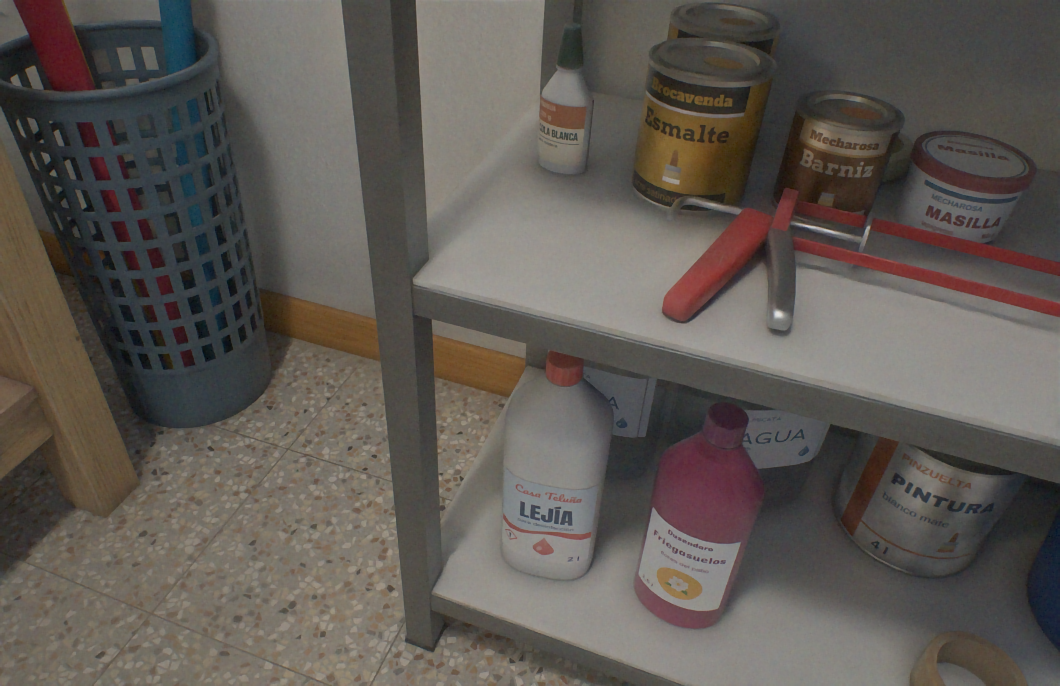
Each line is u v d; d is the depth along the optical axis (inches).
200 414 47.41
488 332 23.96
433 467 30.41
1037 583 34.49
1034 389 20.97
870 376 21.10
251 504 43.59
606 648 32.70
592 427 29.68
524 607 34.01
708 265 23.19
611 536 37.14
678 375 22.38
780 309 21.91
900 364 21.56
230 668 36.18
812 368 21.25
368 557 41.18
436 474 31.00
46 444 39.62
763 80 25.10
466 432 48.59
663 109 26.00
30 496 43.34
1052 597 33.17
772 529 37.95
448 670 36.56
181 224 39.67
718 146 26.02
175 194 38.62
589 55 36.48
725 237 24.16
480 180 29.10
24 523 41.92
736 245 23.86
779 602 34.81
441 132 41.66
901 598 35.25
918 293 24.35
